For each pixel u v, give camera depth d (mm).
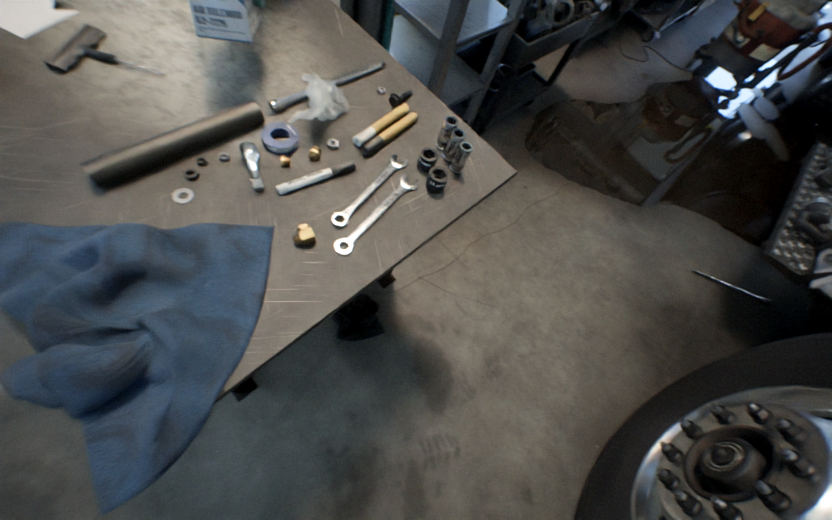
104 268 351
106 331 345
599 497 1033
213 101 534
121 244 367
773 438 746
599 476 1106
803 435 704
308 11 684
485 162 609
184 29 587
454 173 580
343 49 657
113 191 436
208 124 476
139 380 352
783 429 721
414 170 564
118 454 325
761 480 722
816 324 1407
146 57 542
